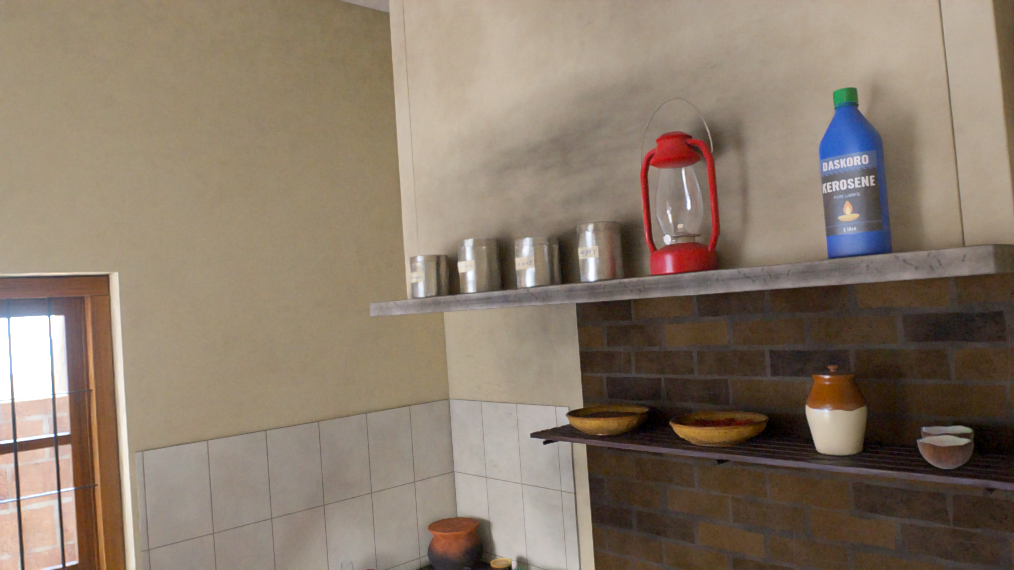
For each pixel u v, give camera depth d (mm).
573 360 2558
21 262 2055
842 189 1133
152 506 2237
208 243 2425
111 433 2264
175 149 2372
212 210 2442
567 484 2580
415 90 2082
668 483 2272
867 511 1836
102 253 2202
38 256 2085
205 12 2471
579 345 2522
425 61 2045
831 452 1699
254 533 2449
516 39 1781
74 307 2282
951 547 1696
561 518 2606
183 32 2415
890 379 1789
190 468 2323
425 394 2982
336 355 2720
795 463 1679
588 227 1492
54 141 2133
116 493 2261
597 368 2467
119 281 2229
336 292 2739
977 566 1657
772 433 2018
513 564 2794
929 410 1725
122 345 2223
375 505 2774
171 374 2315
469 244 1760
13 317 2167
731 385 2106
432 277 1901
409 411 2911
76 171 2168
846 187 1128
